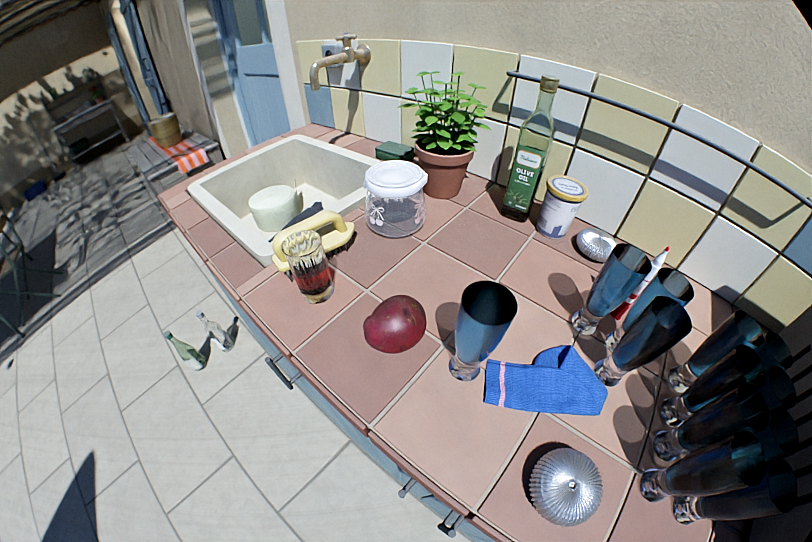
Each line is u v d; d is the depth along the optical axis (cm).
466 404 35.1
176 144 193.6
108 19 231.2
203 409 116.4
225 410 116.5
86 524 72.3
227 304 157.4
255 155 84.0
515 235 56.6
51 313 152.0
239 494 93.4
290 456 104.8
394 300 37.8
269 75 138.6
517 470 29.3
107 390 117.9
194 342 140.1
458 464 30.3
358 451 106.8
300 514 90.0
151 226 215.4
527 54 46.9
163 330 144.8
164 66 184.9
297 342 41.7
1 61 179.5
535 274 49.4
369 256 53.3
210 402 118.6
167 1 119.2
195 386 123.6
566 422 32.6
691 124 33.8
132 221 223.9
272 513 89.7
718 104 29.3
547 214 52.9
